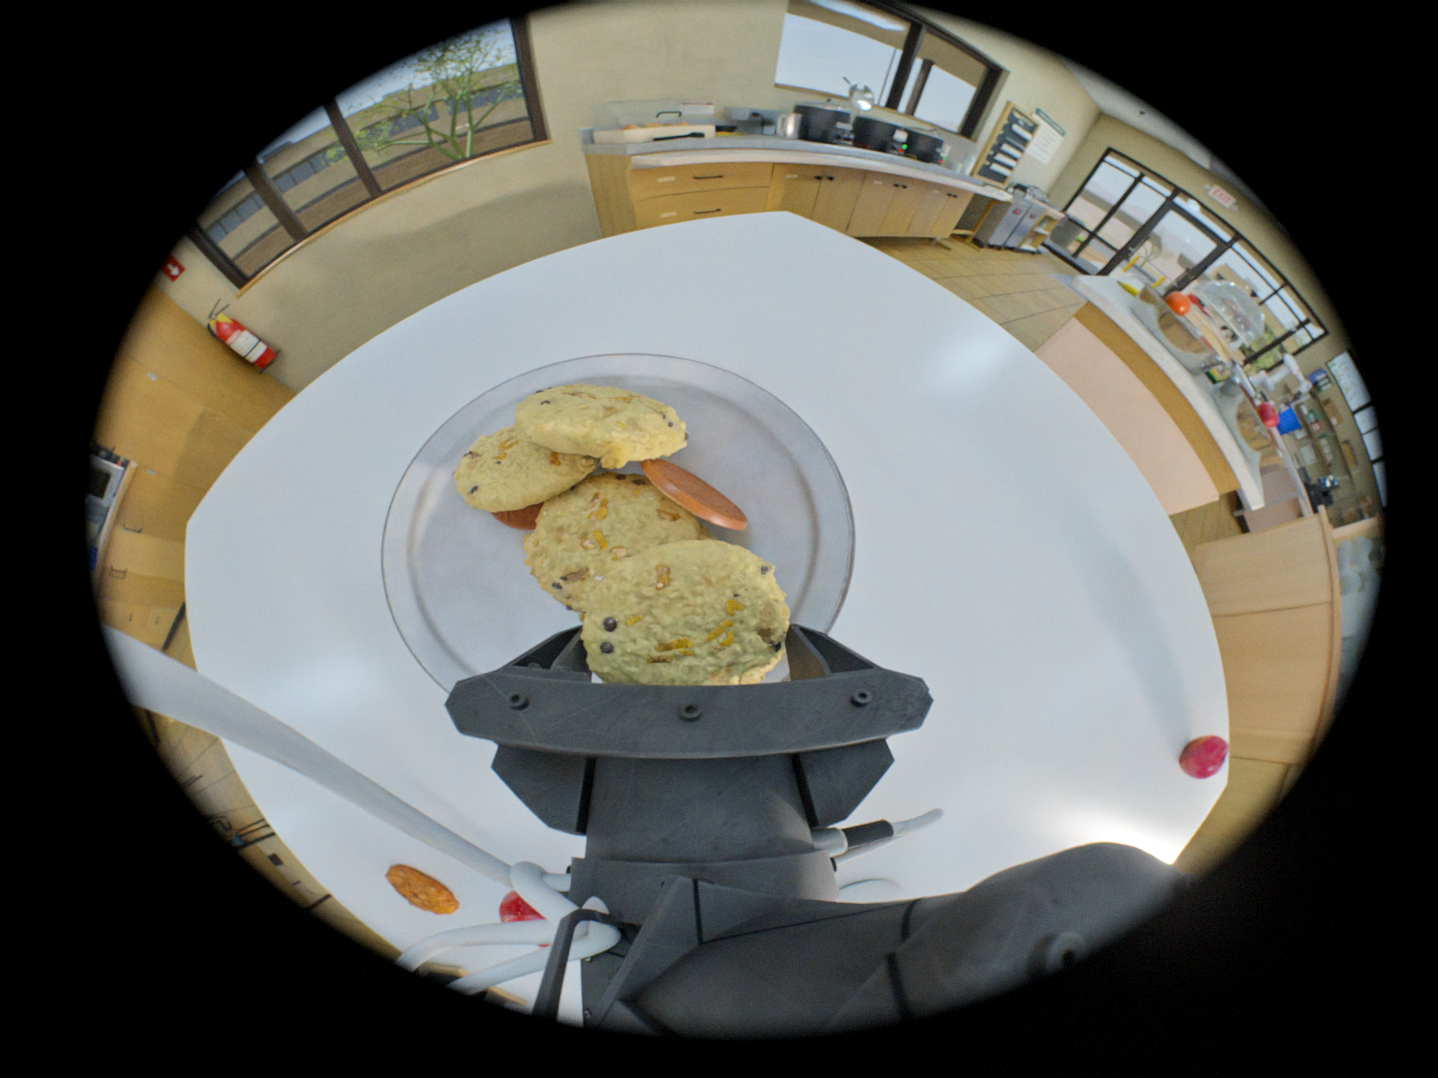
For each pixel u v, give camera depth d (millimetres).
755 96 661
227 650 119
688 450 217
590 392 161
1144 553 234
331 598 172
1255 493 239
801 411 252
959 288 1780
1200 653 192
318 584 174
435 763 141
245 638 134
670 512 158
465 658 147
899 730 58
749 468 206
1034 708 180
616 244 345
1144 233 1318
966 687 187
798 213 1328
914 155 1044
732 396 205
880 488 234
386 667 162
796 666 128
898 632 200
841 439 245
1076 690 184
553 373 202
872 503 229
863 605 205
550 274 314
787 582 178
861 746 79
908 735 175
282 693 127
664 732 58
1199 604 217
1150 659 192
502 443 160
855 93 620
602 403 149
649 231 364
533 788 57
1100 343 454
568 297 294
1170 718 163
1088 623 206
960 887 111
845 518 176
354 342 1036
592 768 72
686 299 296
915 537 223
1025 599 211
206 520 163
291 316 624
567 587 141
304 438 220
